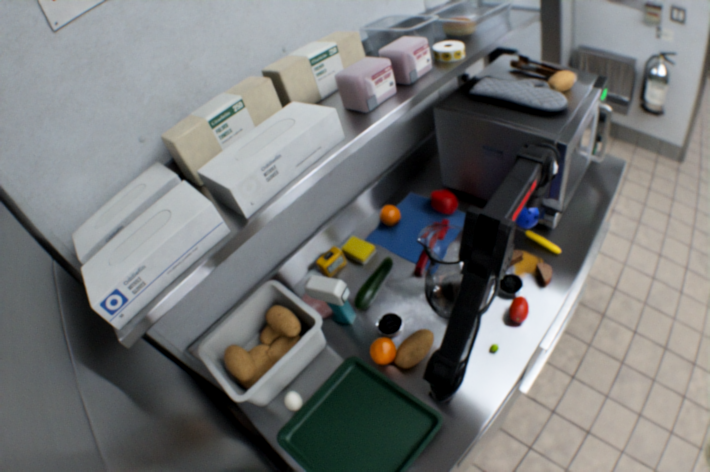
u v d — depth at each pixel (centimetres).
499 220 57.2
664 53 169.7
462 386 79.7
